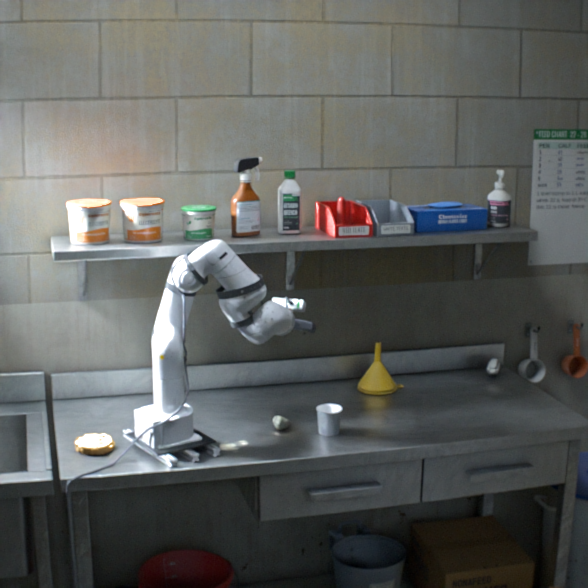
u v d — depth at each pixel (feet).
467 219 9.957
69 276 9.639
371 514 11.013
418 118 10.232
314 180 10.080
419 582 10.445
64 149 9.388
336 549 10.128
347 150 10.106
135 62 9.396
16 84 9.152
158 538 10.419
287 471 8.397
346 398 9.923
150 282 9.857
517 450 9.045
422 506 11.162
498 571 9.730
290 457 8.419
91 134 9.426
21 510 8.065
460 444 8.777
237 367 10.194
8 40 9.051
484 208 10.022
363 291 10.452
